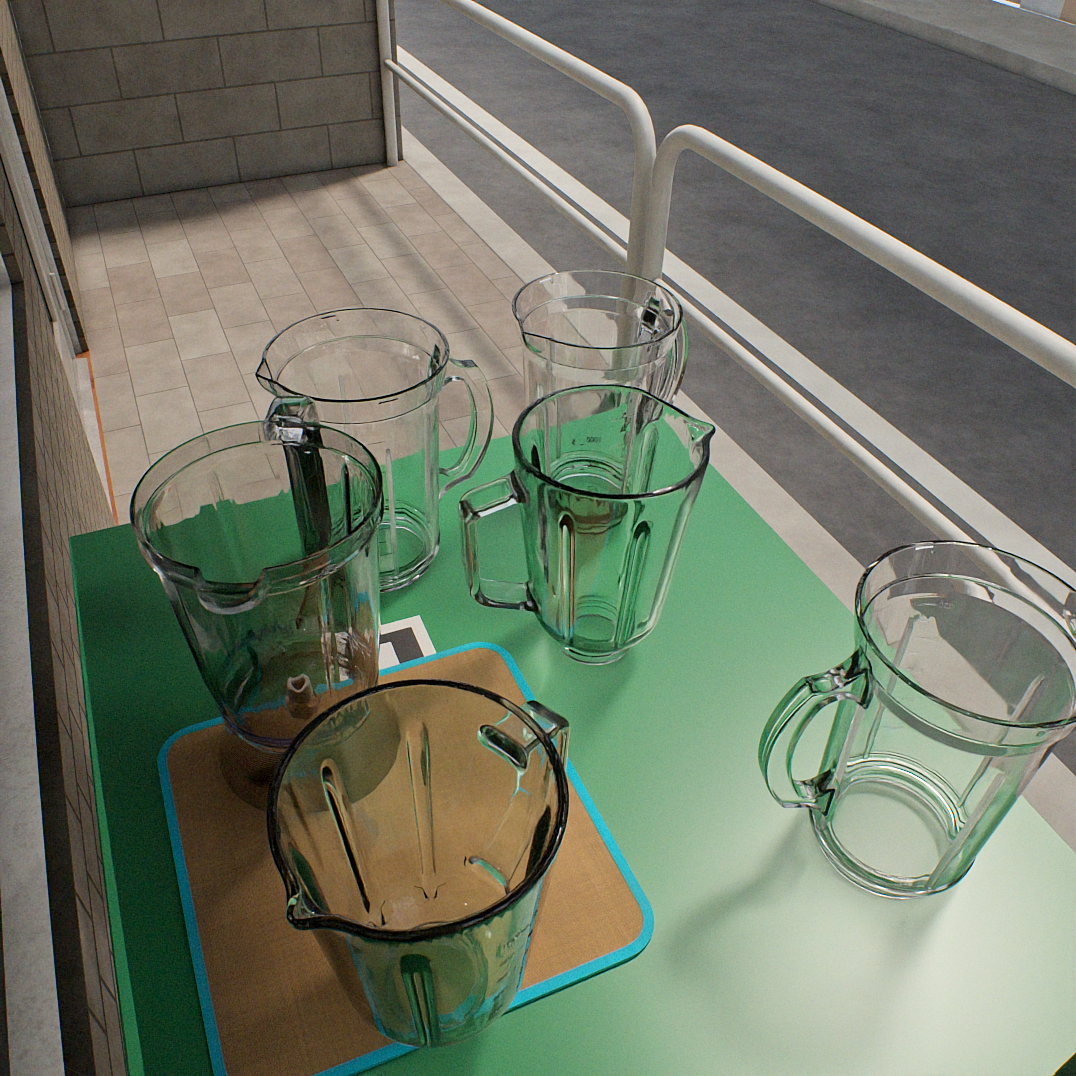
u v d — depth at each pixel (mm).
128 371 2757
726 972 563
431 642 762
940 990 555
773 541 865
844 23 7002
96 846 883
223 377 2740
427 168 4063
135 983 548
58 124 3494
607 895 596
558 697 722
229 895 589
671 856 622
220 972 551
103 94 3497
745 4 7401
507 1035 532
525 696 717
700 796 657
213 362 2803
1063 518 2521
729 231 3917
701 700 723
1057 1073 514
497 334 2962
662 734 697
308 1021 532
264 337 2921
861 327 3309
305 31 3656
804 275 3616
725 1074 518
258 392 2682
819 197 1699
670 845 628
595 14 6963
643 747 688
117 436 2507
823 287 3542
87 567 819
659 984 557
